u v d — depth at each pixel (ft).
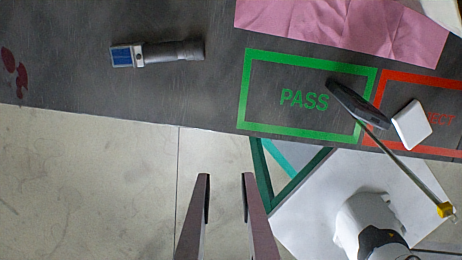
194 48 1.437
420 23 1.527
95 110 1.649
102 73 1.577
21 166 5.071
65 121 4.805
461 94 1.677
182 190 5.331
